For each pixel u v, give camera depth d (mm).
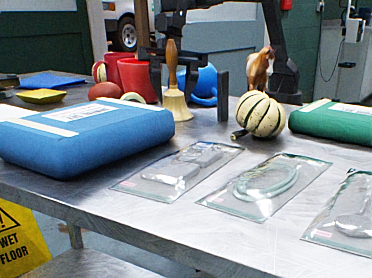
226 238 447
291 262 409
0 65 3032
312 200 539
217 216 492
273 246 435
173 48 822
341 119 752
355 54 4643
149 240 465
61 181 572
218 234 455
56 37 3386
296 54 4261
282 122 741
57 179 578
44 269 1556
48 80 1184
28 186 554
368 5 6324
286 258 416
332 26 4676
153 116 688
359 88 4774
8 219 1725
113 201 521
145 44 5389
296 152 710
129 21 8849
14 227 1745
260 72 853
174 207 510
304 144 752
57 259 1617
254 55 912
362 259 418
